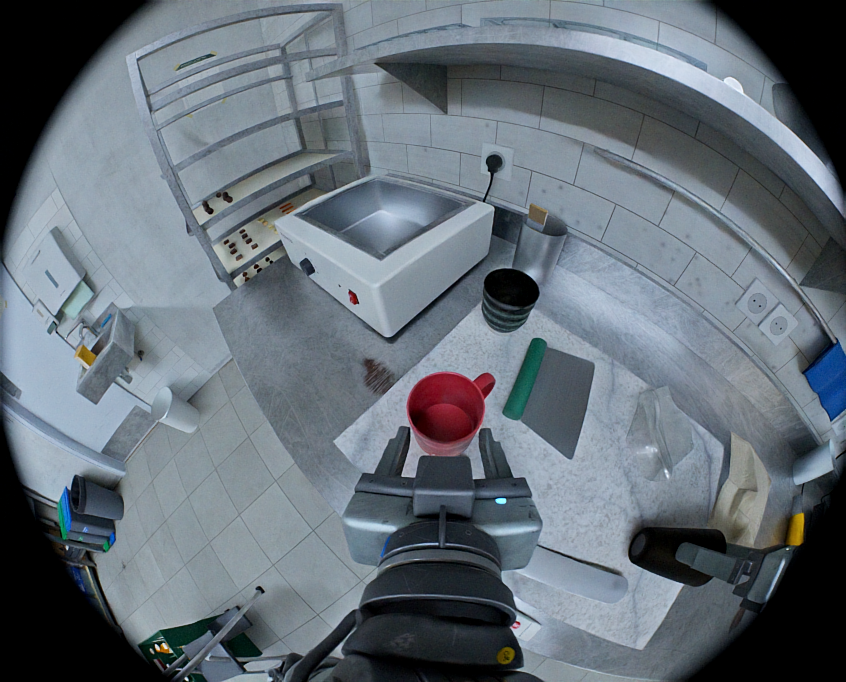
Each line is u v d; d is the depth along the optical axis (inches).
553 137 15.23
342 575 30.11
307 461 12.65
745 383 11.54
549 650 5.12
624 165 12.88
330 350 17.36
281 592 25.96
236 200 23.37
